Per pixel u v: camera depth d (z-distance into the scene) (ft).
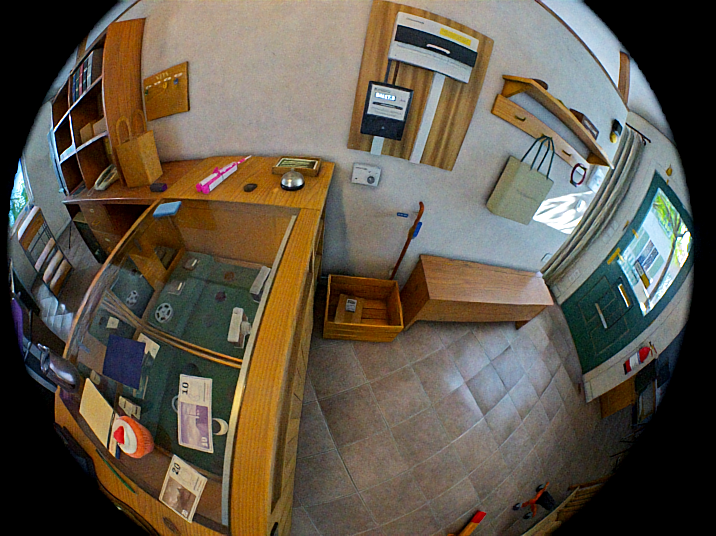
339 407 3.193
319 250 3.992
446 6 1.066
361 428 2.951
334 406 3.195
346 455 2.555
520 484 1.540
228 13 1.093
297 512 1.560
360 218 3.612
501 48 1.310
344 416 3.083
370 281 4.400
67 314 2.033
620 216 2.757
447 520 1.344
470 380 3.715
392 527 1.390
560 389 3.253
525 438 2.488
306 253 1.580
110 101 1.005
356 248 4.136
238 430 0.706
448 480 2.121
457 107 2.086
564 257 5.363
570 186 2.512
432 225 3.618
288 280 1.390
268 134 2.568
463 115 2.149
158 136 2.305
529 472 1.715
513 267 4.307
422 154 2.652
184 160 2.705
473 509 1.418
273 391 0.897
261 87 2.052
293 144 2.694
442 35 1.304
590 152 1.838
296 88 2.104
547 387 3.391
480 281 3.800
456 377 3.767
